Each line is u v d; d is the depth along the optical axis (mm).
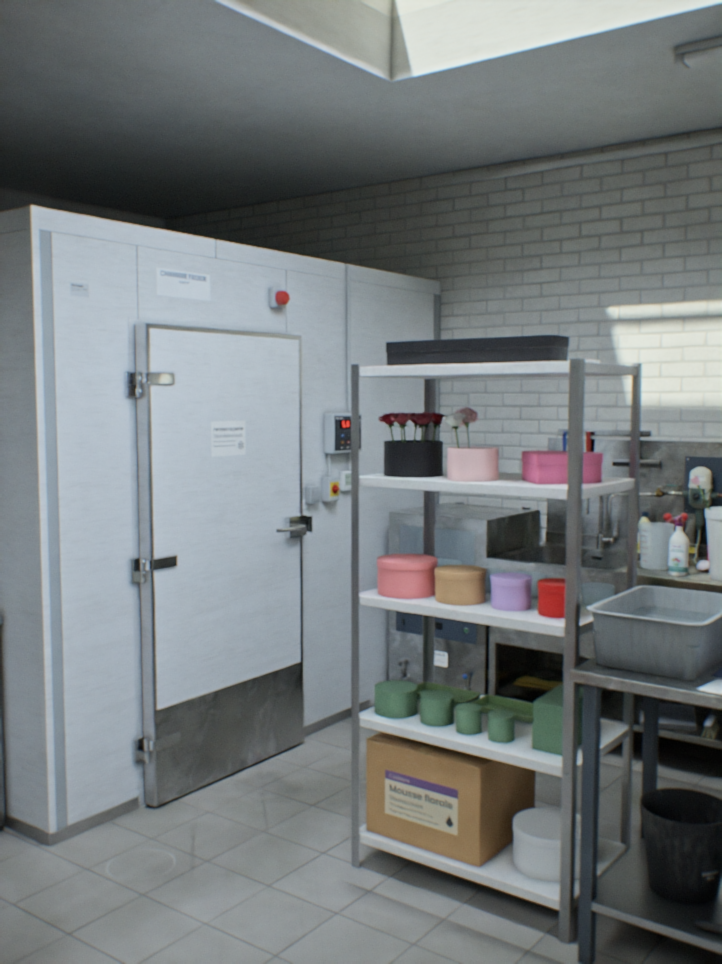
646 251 4911
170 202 6419
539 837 3129
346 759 4536
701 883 2830
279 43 3560
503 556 4880
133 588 3912
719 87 4063
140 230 3846
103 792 3843
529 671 5318
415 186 5711
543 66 3806
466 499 5654
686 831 2796
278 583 4517
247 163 5363
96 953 2945
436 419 3362
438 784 3284
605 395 5097
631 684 2704
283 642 4568
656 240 4878
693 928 2717
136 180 5777
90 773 3787
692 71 3865
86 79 3959
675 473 4894
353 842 3483
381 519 5286
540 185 5237
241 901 3252
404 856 3354
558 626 2940
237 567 4290
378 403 5207
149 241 3886
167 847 3643
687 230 4783
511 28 3648
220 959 2913
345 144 4966
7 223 3540
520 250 5332
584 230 5102
